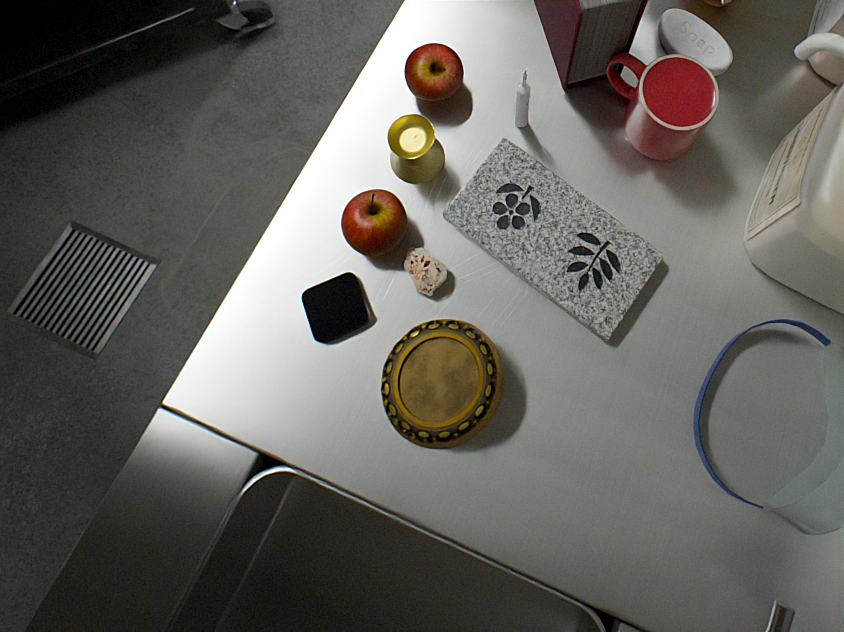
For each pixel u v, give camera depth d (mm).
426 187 798
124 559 641
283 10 1834
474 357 676
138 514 654
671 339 764
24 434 1423
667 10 881
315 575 791
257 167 1674
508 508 688
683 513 702
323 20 1835
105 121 1677
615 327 741
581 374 741
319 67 1785
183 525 655
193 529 655
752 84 891
